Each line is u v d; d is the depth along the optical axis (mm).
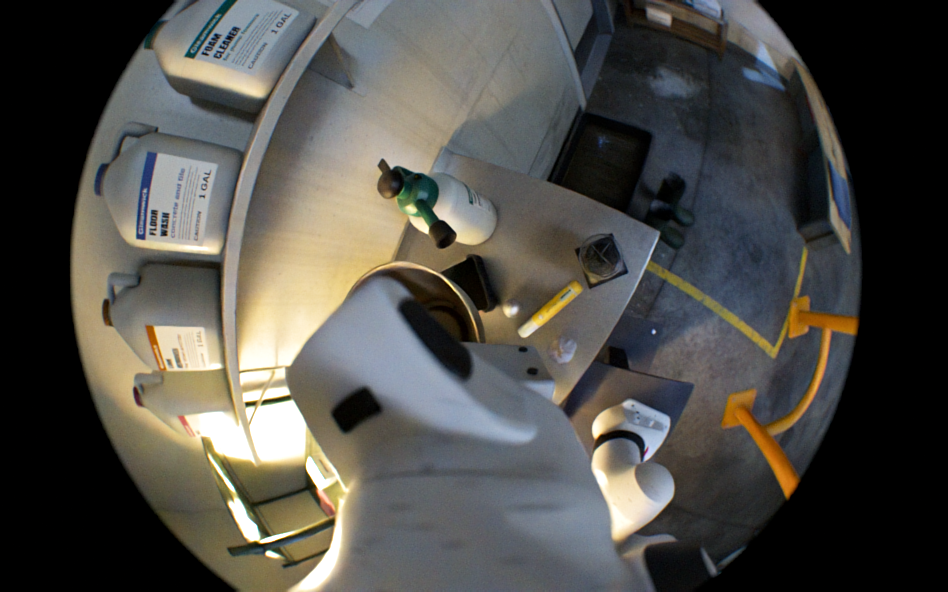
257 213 369
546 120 1017
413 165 627
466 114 663
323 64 307
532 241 542
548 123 1044
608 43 1129
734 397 651
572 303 486
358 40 324
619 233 441
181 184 132
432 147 642
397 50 399
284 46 146
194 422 191
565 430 66
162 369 142
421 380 59
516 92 766
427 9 363
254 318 444
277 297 482
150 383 128
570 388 469
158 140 80
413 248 733
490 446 51
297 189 420
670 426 402
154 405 116
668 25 717
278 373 548
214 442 363
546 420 67
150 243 113
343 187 505
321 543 558
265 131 165
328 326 70
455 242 653
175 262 238
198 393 223
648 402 453
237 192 171
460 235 519
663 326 1005
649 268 1082
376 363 63
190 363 195
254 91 158
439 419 56
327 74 328
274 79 165
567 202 503
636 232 421
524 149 999
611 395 511
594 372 545
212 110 193
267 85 164
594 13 955
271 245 424
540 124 996
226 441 409
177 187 128
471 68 571
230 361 221
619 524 157
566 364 480
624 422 415
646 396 459
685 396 397
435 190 421
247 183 176
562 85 966
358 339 66
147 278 138
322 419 65
